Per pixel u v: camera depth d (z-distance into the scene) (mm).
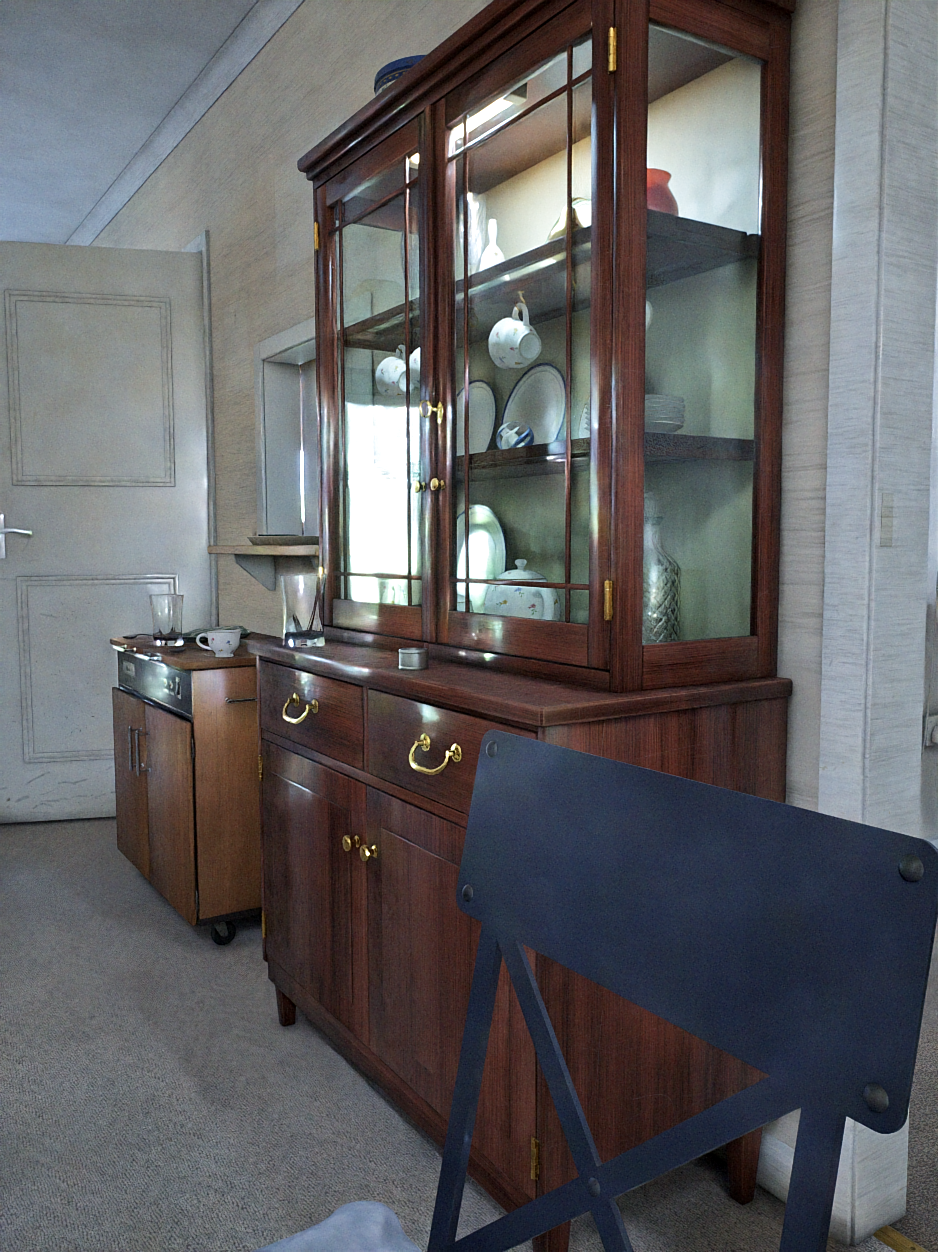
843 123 1309
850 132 1302
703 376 1526
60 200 4467
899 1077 505
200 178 3499
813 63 1364
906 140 1296
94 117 3599
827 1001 544
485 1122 1354
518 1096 1284
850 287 1315
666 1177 1551
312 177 1964
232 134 3218
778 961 572
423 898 1463
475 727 1328
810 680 1417
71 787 3546
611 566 1280
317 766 1772
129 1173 1566
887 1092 509
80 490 3475
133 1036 2002
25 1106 1754
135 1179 1551
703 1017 608
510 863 778
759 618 1413
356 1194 1514
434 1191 1520
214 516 3529
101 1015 2091
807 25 1369
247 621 3316
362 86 2459
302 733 1822
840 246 1322
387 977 1574
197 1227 1442
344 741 1673
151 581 3549
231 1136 1663
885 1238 1409
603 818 704
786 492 1436
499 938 779
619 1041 1295
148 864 2670
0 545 3425
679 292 1559
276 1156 1608
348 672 1610
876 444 1309
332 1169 1574
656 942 647
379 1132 1672
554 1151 1249
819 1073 541
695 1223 1446
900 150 1291
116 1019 2074
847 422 1329
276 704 1922
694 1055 1372
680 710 1314
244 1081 1833
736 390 1472
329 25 2596
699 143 1510
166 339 3498
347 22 2510
